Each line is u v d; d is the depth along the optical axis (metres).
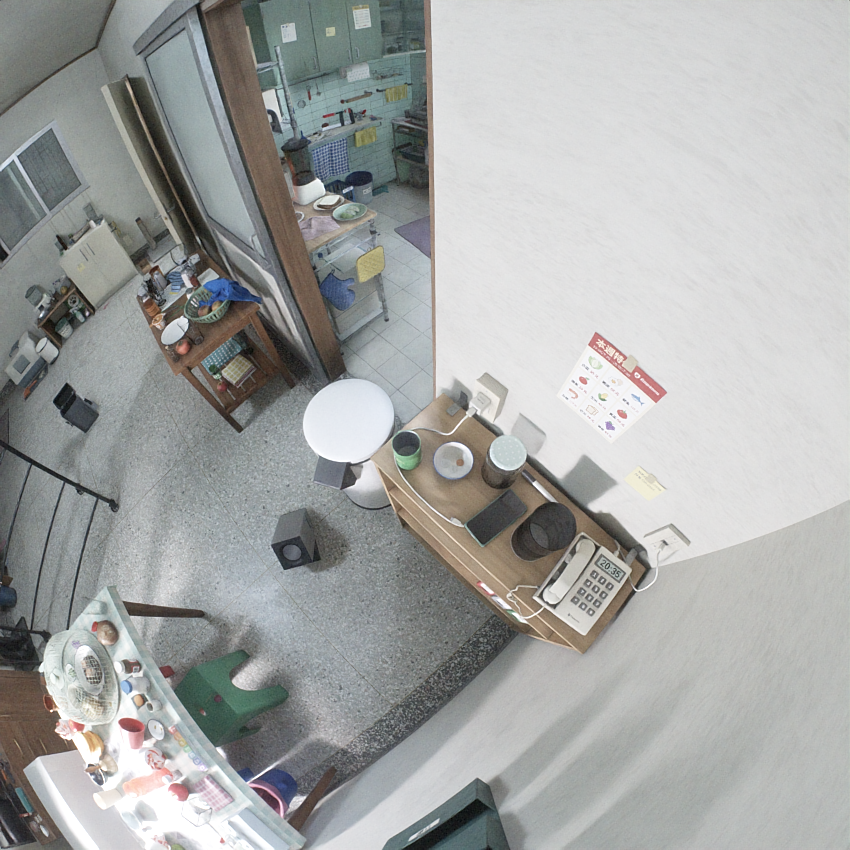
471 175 0.484
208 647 1.571
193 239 2.367
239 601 1.694
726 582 0.486
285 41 1.380
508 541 0.894
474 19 0.255
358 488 1.584
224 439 2.109
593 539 0.884
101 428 2.182
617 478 0.743
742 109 0.158
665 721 0.348
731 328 0.341
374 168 3.121
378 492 1.677
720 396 0.414
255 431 2.126
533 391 0.781
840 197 0.132
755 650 0.299
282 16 1.195
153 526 1.864
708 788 0.180
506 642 1.562
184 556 1.791
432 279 0.765
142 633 1.569
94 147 1.849
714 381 0.409
